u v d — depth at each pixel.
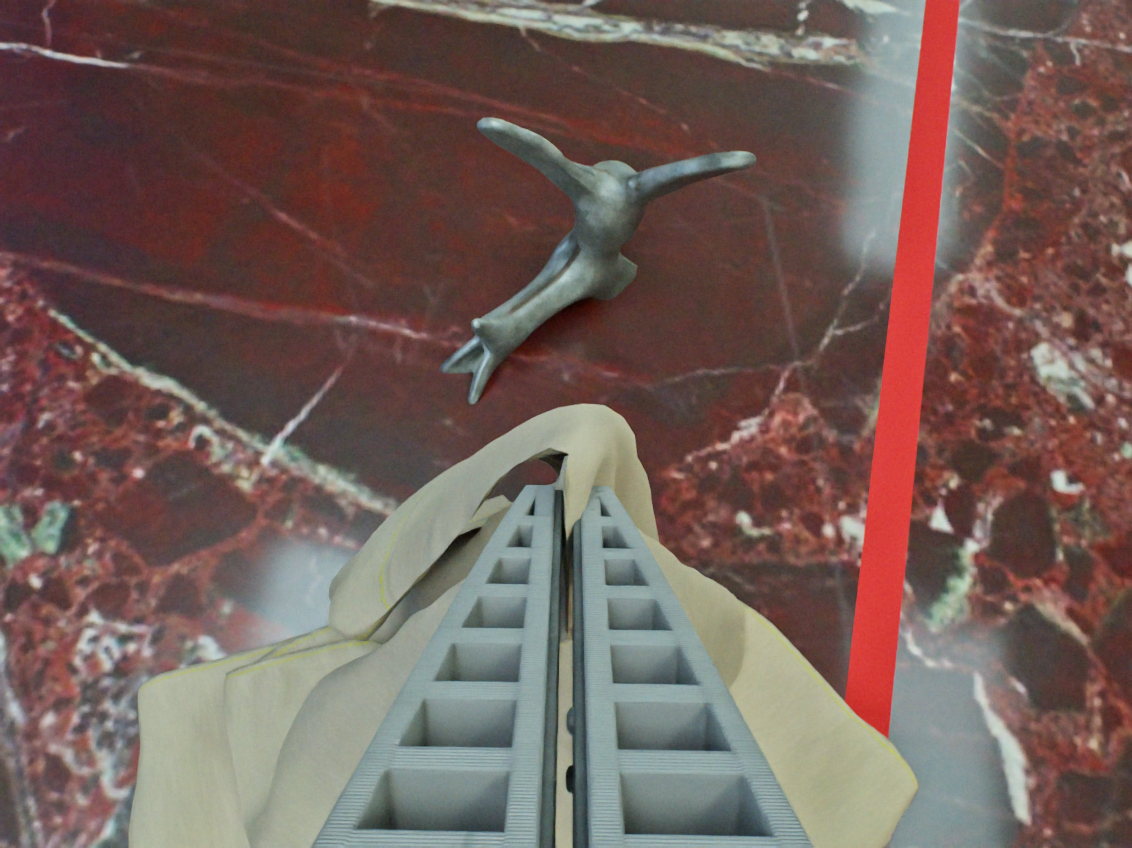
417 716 0.083
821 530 0.351
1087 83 0.436
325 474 0.350
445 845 0.068
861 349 0.380
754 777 0.075
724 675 0.260
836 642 0.336
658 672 0.095
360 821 0.070
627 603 0.103
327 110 0.412
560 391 0.367
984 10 0.450
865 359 0.378
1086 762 0.324
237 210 0.391
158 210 0.389
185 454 0.351
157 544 0.338
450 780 0.076
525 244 0.391
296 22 0.429
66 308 0.371
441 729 0.086
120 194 0.392
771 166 0.411
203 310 0.373
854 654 0.334
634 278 0.387
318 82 0.417
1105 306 0.392
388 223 0.392
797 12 0.444
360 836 0.068
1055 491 0.360
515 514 0.125
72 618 0.327
